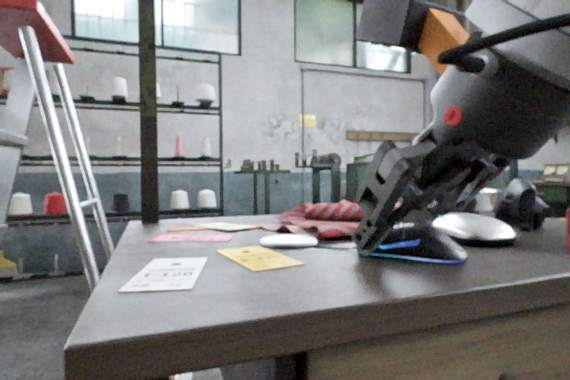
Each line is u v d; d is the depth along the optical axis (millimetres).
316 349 184
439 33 250
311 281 234
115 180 3562
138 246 359
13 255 3290
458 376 230
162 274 251
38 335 2059
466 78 213
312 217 479
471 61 184
